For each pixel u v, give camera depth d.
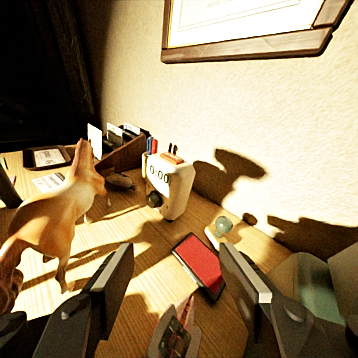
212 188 0.344
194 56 0.254
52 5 0.465
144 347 0.135
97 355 0.127
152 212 0.293
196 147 0.337
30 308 0.147
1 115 0.983
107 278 0.057
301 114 0.192
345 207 0.192
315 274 0.127
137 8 0.326
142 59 0.367
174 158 0.227
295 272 0.138
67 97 0.833
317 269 0.132
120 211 0.283
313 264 0.136
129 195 0.331
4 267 0.098
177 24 0.262
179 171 0.206
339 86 0.163
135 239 0.233
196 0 0.227
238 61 0.223
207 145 0.314
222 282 0.184
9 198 0.242
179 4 0.248
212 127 0.291
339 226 0.203
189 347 0.111
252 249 0.247
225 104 0.258
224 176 0.309
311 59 0.171
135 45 0.369
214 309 0.167
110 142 0.420
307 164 0.205
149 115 0.422
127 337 0.139
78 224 0.244
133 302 0.163
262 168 0.250
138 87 0.416
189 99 0.308
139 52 0.367
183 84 0.306
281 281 0.151
